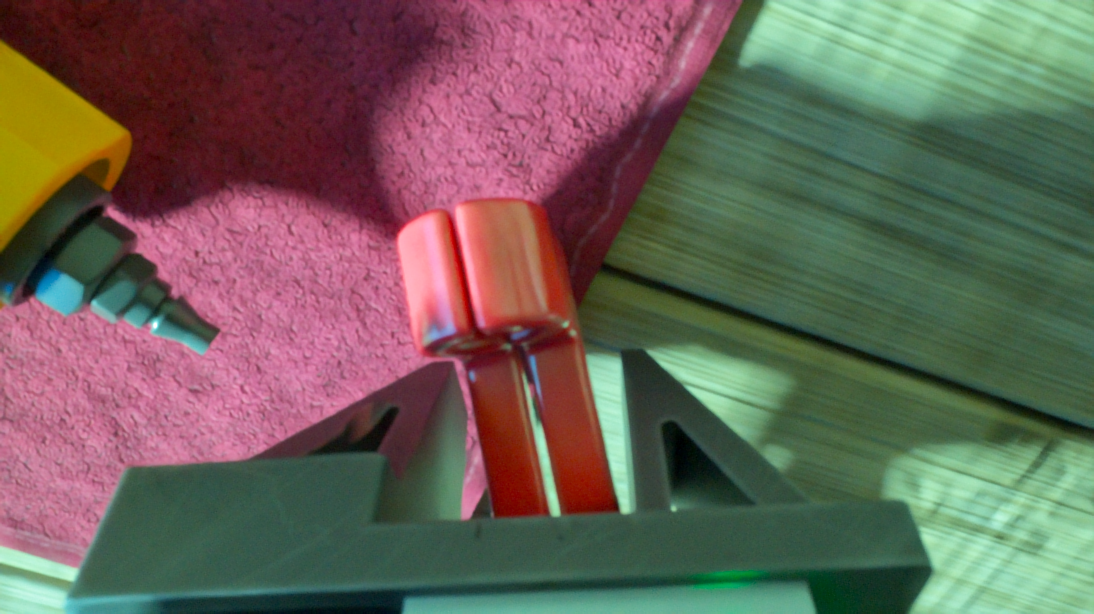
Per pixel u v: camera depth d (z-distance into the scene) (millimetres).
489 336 115
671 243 135
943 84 121
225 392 148
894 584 73
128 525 81
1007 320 139
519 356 125
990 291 137
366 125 122
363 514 79
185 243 133
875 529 73
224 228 132
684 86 118
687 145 127
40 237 101
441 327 99
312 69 119
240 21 116
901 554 71
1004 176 127
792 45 119
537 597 73
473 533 76
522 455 120
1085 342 141
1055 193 128
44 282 106
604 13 113
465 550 75
